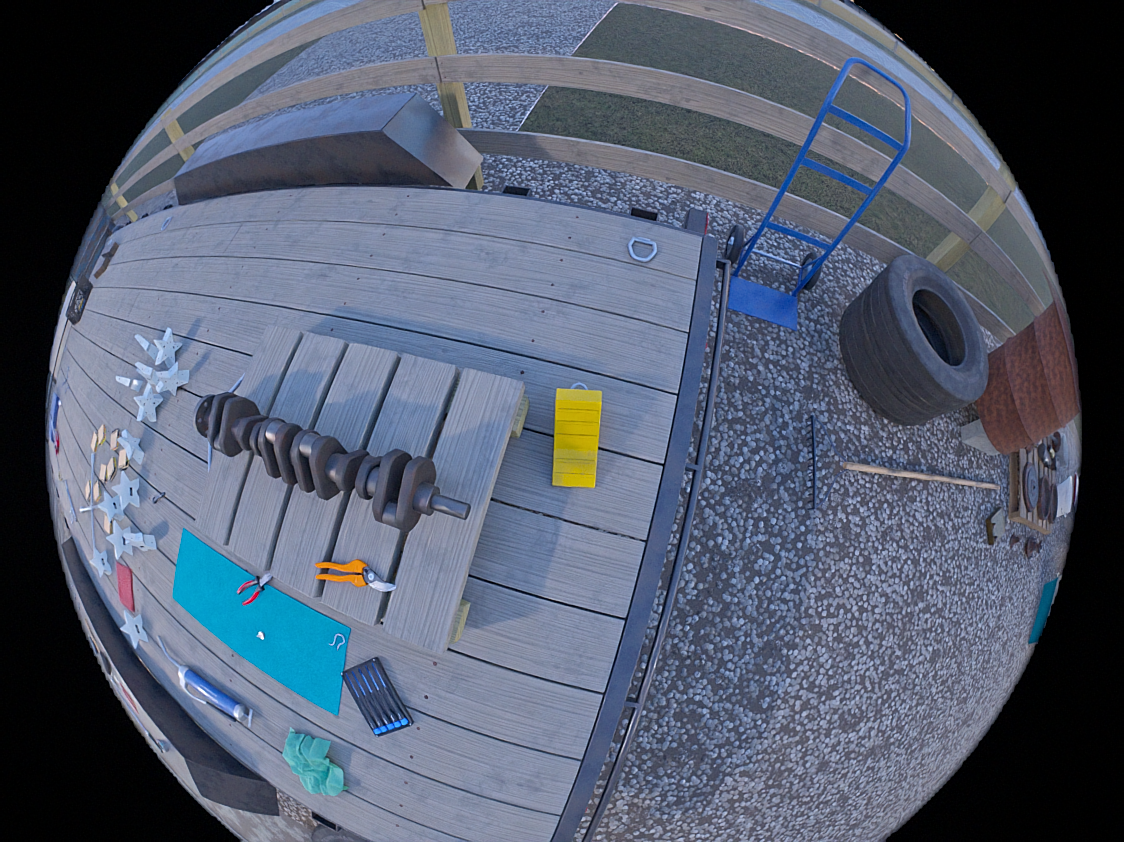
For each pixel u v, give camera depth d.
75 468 0.933
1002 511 1.324
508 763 0.744
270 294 1.094
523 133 1.450
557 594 0.856
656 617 1.344
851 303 1.580
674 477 0.919
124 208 1.885
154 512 0.896
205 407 0.737
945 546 1.356
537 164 1.943
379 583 0.732
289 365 0.898
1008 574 1.262
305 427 0.833
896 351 1.219
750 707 1.232
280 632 0.817
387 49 2.632
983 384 1.090
